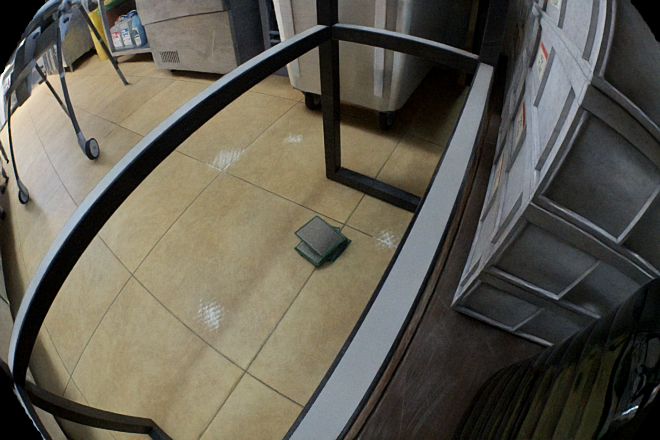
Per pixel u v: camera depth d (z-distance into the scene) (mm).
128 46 1281
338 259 559
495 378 236
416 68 653
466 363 284
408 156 719
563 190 149
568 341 150
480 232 367
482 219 377
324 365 445
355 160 711
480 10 701
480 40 791
